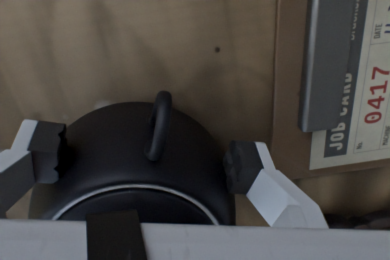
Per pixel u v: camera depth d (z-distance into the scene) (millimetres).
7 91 158
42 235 77
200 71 165
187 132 138
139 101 153
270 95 175
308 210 112
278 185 119
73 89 161
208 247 84
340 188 210
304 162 193
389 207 222
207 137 149
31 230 77
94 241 77
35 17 145
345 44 153
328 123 171
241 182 129
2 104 160
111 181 110
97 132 128
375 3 156
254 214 211
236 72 167
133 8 148
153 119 121
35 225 79
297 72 167
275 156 188
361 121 184
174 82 166
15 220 79
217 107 175
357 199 216
